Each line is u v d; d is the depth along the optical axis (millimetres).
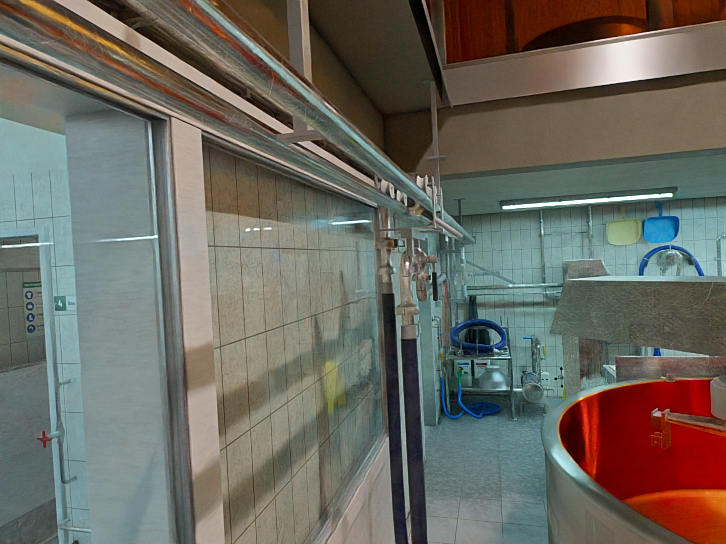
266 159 1228
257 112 1178
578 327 2910
